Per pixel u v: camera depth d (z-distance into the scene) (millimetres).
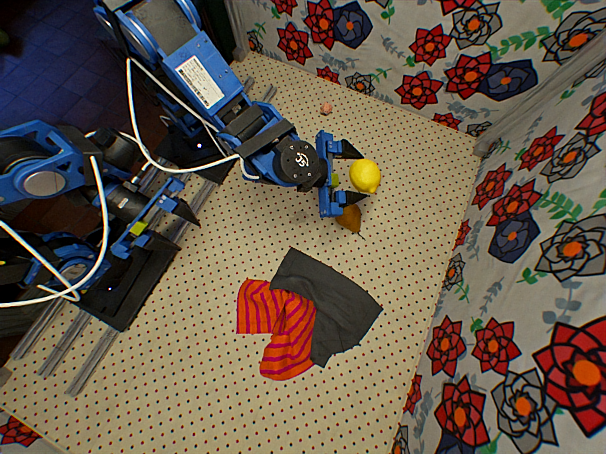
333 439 463
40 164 272
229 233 580
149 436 463
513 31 431
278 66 733
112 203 367
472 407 334
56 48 1748
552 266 315
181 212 430
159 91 424
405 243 576
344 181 622
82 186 347
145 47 260
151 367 497
